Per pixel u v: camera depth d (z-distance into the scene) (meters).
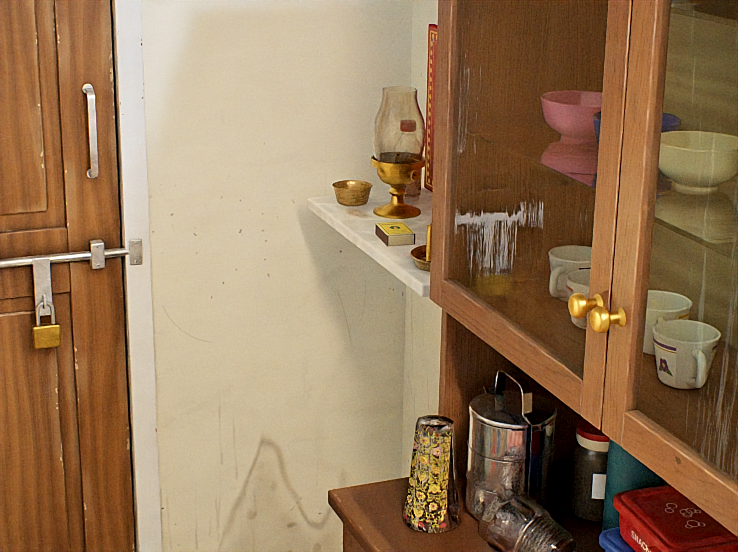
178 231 2.438
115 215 2.398
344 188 2.391
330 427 2.676
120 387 2.499
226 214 2.462
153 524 2.586
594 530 1.792
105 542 2.582
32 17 2.249
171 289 2.466
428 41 2.394
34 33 2.258
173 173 2.402
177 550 2.632
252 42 2.384
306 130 2.471
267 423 2.622
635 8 1.295
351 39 2.451
